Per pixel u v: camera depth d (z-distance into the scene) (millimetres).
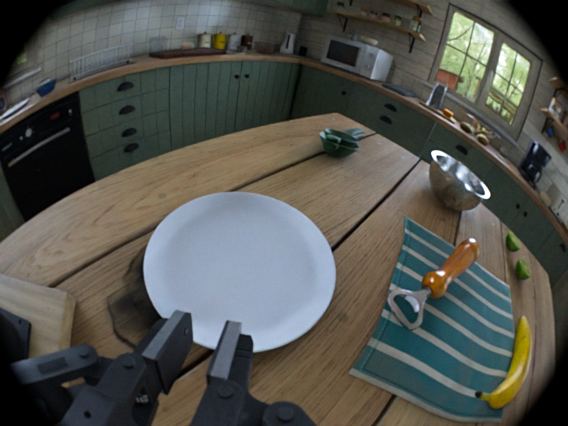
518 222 1050
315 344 166
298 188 309
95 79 726
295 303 181
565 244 692
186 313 95
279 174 324
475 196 302
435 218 329
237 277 190
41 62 558
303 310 176
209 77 1299
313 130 470
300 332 154
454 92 1469
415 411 124
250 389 132
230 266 196
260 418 52
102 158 1061
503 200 1108
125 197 236
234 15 1521
